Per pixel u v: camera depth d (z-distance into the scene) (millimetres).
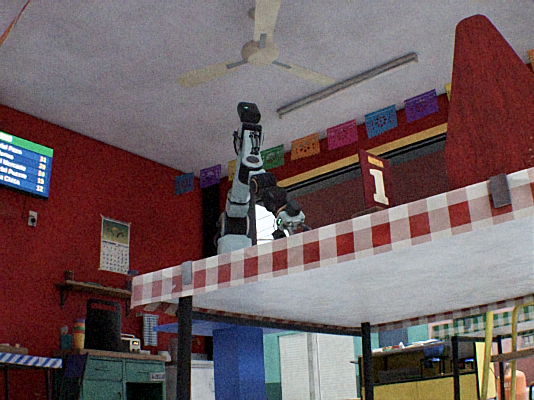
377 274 832
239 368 1361
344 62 3678
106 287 4037
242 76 3799
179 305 904
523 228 638
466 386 4708
